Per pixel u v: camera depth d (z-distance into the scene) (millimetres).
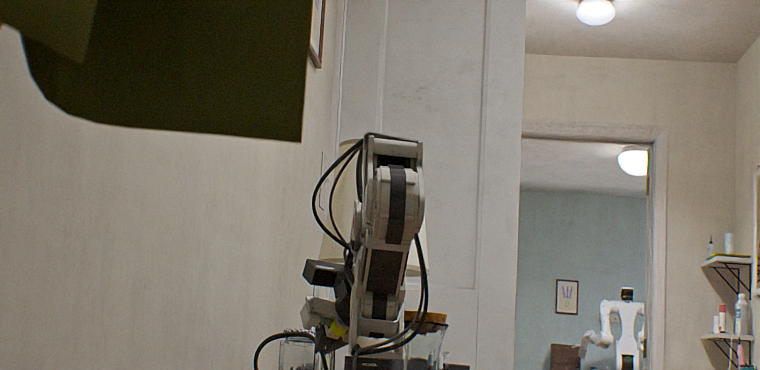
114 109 670
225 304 1570
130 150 1131
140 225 1173
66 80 665
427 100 2526
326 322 1538
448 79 2531
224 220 1544
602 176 9361
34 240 902
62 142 952
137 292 1172
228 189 1560
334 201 2127
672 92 5777
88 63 678
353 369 1346
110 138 1070
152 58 683
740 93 5632
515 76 2514
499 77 2515
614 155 8426
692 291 5612
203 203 1427
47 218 926
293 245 2099
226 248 1562
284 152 1970
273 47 681
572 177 9533
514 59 2520
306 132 2195
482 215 2471
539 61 5891
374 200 1264
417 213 1289
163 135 1242
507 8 2539
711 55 5657
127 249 1134
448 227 2480
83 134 1000
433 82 2531
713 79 5760
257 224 1765
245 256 1687
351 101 2523
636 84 5807
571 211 10362
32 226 897
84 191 1008
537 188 10271
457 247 2473
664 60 5807
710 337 5297
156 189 1224
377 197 1252
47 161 922
